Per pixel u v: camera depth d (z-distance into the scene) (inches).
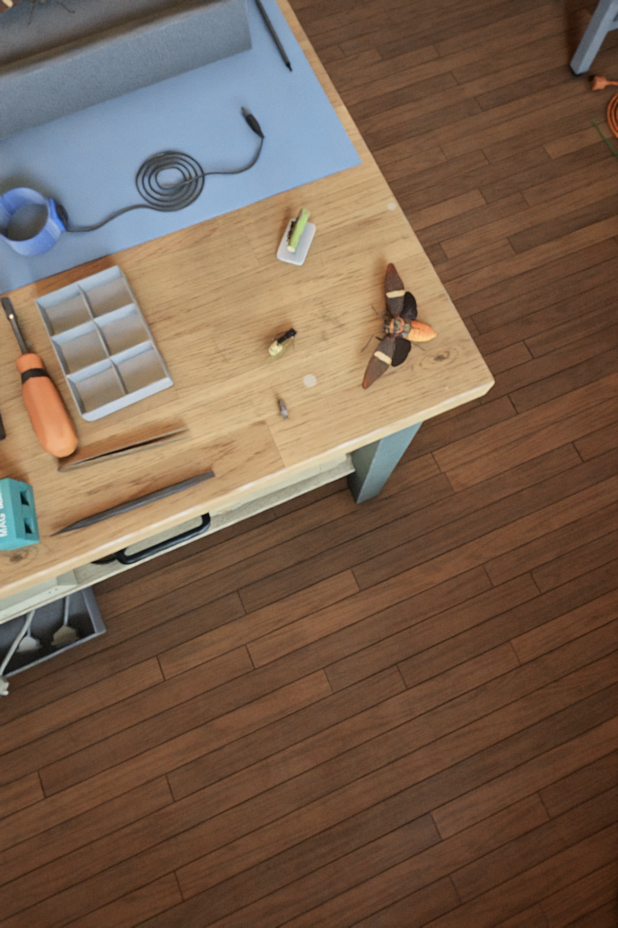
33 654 43.45
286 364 17.88
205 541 45.96
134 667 43.37
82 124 20.22
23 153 19.88
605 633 44.24
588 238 53.80
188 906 39.24
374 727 42.34
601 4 52.13
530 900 39.46
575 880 39.80
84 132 20.13
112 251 18.84
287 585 45.07
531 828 40.64
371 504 46.85
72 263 18.71
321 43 60.00
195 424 17.33
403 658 43.66
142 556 19.44
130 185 19.55
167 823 40.58
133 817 40.67
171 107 20.45
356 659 43.61
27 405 16.45
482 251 53.34
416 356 17.98
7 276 18.57
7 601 32.82
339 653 43.72
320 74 21.00
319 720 42.45
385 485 47.28
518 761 41.79
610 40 60.36
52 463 16.98
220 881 39.65
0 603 32.79
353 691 43.00
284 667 43.43
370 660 43.60
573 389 49.68
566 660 43.69
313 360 17.92
